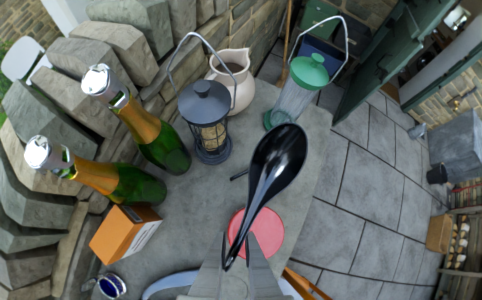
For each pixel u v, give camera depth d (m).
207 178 0.426
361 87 1.131
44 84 0.177
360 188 1.255
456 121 1.059
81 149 0.231
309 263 1.049
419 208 1.224
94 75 0.107
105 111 0.252
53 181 0.182
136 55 0.257
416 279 0.954
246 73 0.354
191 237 0.377
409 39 0.568
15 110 0.126
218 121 0.250
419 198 1.262
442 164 1.172
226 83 0.355
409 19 0.539
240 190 0.423
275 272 0.361
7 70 0.572
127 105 0.165
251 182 0.156
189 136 0.458
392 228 1.149
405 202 1.238
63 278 0.207
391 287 0.950
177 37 0.363
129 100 0.165
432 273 0.955
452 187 1.354
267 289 0.089
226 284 0.345
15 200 0.117
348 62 1.618
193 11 0.333
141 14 0.226
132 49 0.240
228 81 0.348
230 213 0.403
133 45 0.238
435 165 1.346
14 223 0.116
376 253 1.072
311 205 1.188
